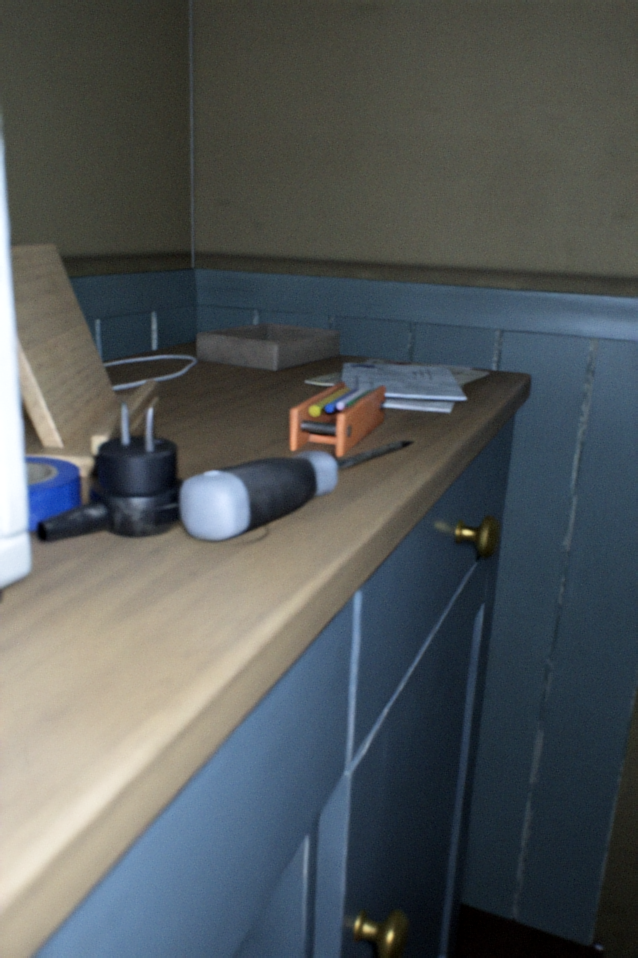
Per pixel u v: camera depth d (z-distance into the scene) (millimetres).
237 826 321
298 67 871
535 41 777
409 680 569
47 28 710
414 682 585
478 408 666
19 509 296
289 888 485
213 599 315
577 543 879
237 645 282
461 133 825
